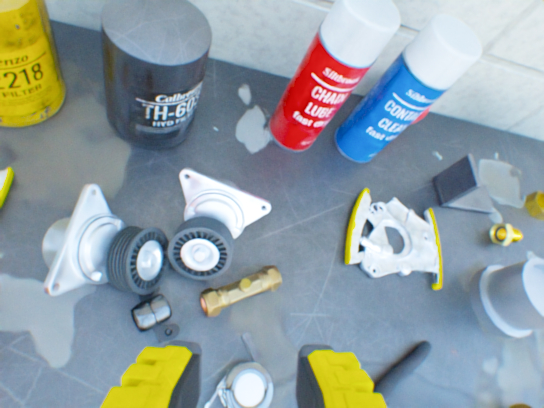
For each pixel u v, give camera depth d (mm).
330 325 398
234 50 505
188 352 127
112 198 377
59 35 439
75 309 323
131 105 349
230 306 370
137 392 102
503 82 573
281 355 367
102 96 424
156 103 344
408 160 554
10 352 296
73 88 415
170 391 106
